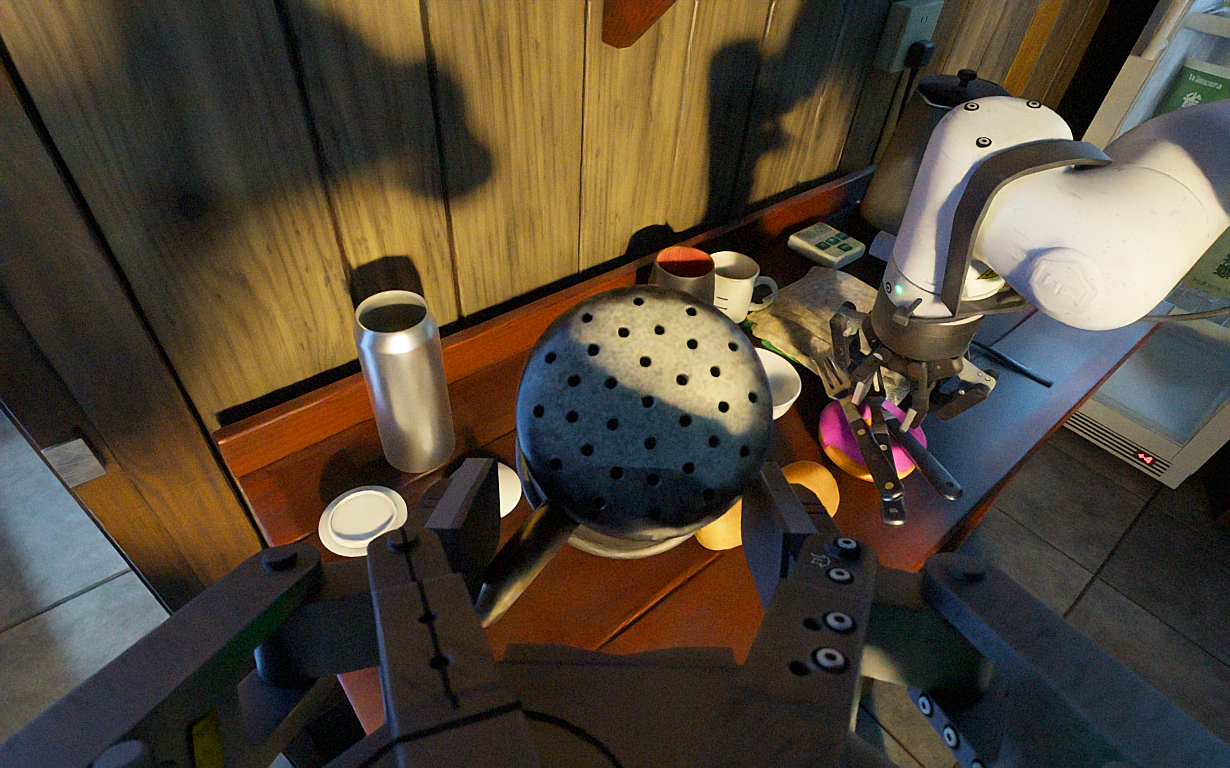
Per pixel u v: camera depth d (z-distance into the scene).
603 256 0.821
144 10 0.411
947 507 0.613
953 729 0.097
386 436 0.571
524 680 0.081
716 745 0.061
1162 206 0.314
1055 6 1.264
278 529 0.554
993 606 0.094
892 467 0.565
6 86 0.373
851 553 0.106
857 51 0.928
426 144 0.583
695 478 0.123
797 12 0.801
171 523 0.607
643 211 0.822
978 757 0.092
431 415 0.560
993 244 0.365
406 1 0.506
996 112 0.369
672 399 0.123
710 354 0.127
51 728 0.072
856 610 0.085
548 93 0.635
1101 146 1.427
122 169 0.450
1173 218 0.313
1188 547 1.528
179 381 0.561
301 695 0.103
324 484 0.591
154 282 0.503
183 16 0.425
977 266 0.404
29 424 0.498
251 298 0.560
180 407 0.549
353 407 0.630
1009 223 0.351
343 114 0.523
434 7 0.522
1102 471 1.692
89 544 1.372
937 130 0.379
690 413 0.123
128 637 1.233
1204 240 0.325
